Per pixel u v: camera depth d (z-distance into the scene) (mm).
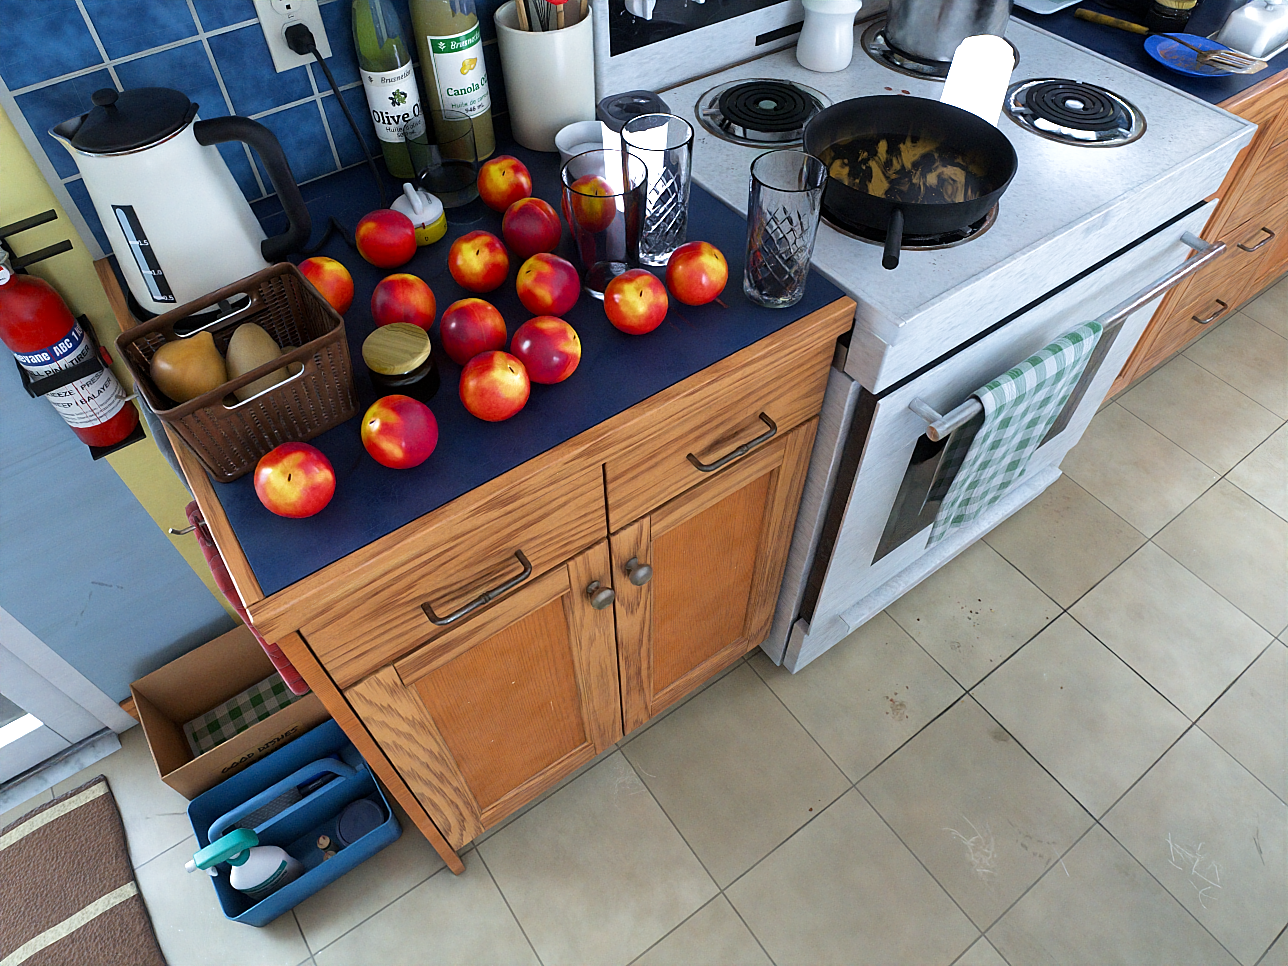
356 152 1098
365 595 761
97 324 1046
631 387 837
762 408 973
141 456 1208
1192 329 1985
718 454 982
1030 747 1519
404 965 1311
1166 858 1389
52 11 807
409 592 798
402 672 883
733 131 1211
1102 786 1470
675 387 836
